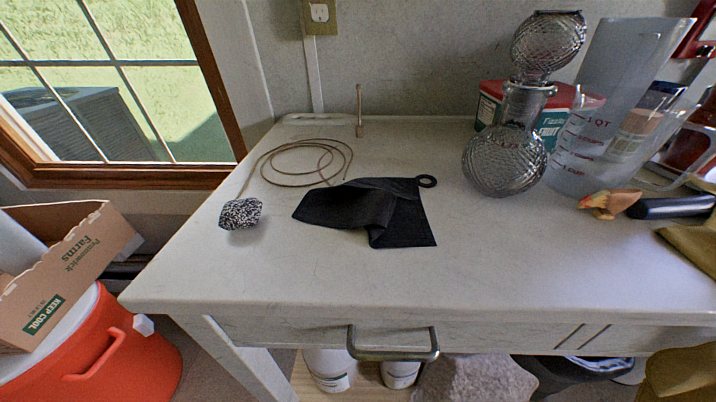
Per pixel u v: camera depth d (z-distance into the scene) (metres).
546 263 0.268
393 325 0.294
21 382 0.507
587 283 0.248
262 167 0.433
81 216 0.740
